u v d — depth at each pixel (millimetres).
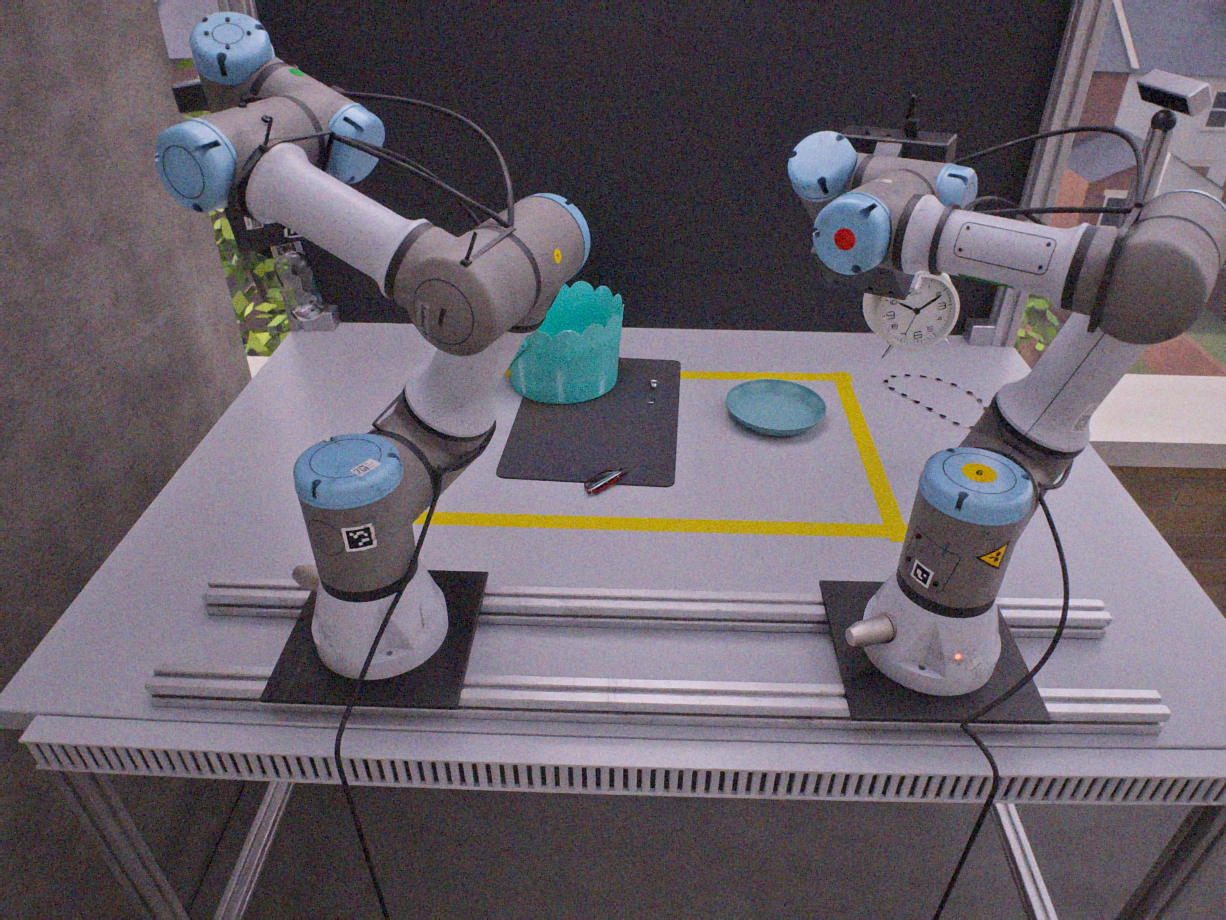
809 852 1526
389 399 1267
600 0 1192
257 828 1319
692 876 1487
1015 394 750
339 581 728
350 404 1254
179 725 771
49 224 1048
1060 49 1203
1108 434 1676
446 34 1222
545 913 1429
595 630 875
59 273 1070
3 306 974
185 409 1391
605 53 1232
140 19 1225
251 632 866
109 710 780
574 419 1217
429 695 756
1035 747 761
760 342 1439
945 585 714
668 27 1209
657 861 1510
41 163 1029
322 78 1261
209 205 591
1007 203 744
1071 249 579
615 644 859
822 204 783
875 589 877
